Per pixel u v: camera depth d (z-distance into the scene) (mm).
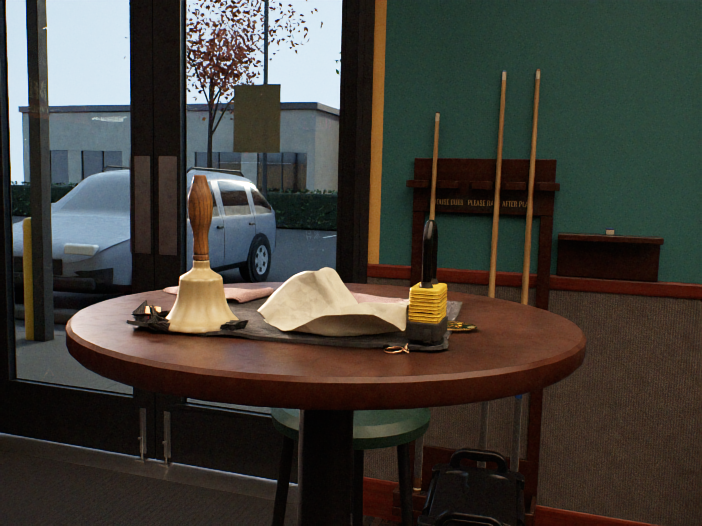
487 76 2252
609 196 2169
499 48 2231
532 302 2277
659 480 2204
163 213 2826
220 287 725
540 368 629
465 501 1700
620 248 2159
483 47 2247
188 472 2865
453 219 2333
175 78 2749
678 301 2135
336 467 839
